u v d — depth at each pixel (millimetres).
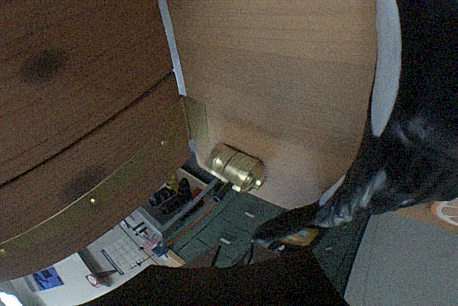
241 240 842
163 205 1634
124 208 190
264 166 158
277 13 124
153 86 216
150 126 210
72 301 787
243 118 172
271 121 146
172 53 1722
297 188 122
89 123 171
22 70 143
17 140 138
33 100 146
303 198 113
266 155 155
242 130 176
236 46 161
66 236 151
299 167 123
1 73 135
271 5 127
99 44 178
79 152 165
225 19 163
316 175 105
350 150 77
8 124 135
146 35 207
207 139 222
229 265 726
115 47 187
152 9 212
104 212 176
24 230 130
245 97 165
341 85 91
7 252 114
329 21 94
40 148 147
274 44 132
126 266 1233
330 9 92
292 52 121
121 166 187
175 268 51
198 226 1127
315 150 109
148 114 208
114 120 186
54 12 158
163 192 1800
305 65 114
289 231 78
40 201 142
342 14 86
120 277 1106
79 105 166
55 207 149
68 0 164
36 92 148
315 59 107
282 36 125
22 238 127
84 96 169
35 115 146
